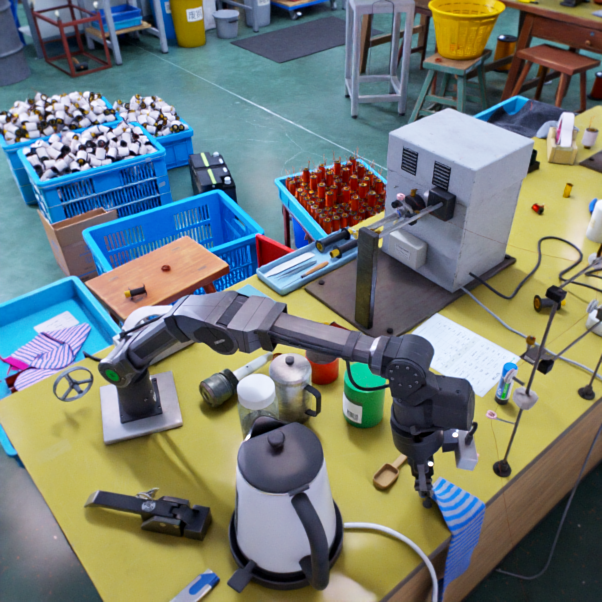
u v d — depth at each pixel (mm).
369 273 1229
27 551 1770
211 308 905
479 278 1398
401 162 1356
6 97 4418
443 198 1271
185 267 1947
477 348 1294
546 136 2042
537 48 3504
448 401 820
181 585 919
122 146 2963
